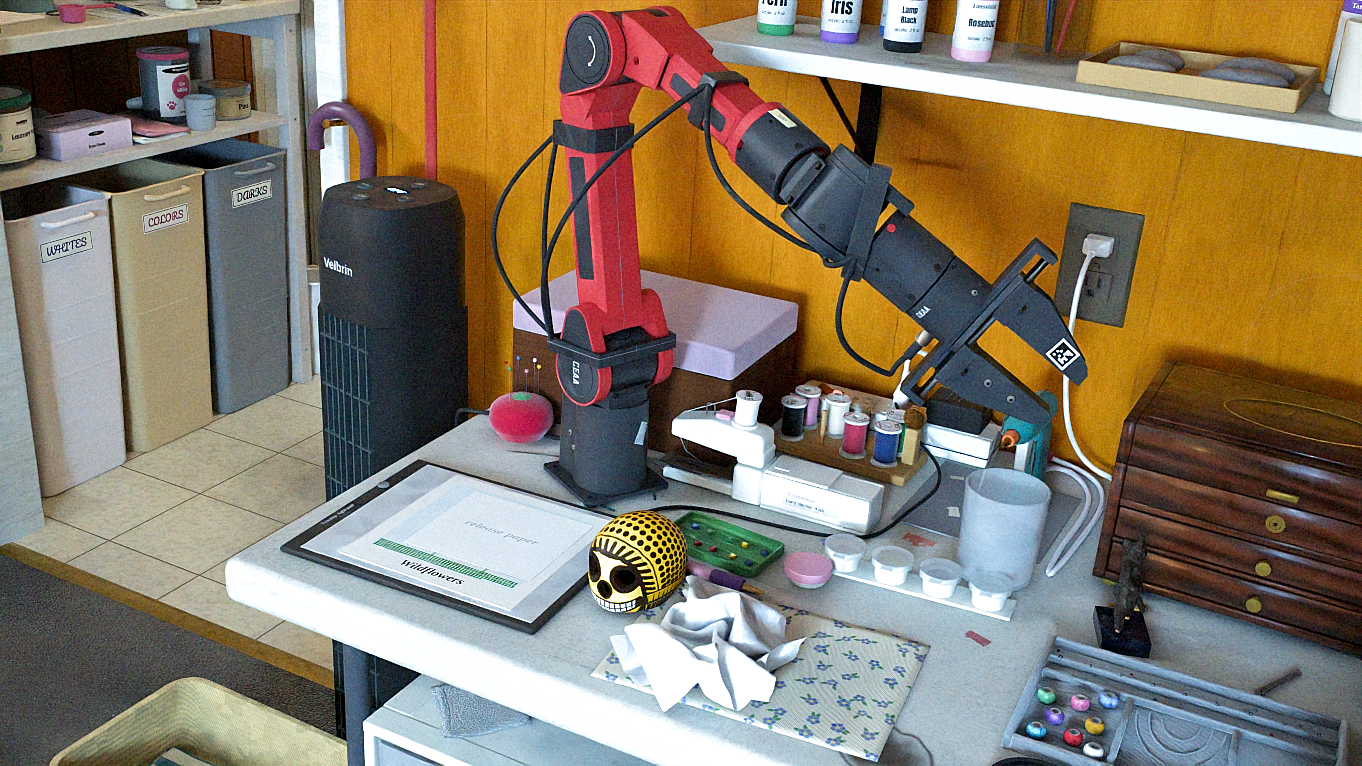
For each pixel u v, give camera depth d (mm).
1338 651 1116
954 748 970
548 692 1018
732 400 1330
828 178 1004
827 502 1250
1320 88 1174
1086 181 1326
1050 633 1116
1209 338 1319
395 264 1465
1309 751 974
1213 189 1274
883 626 1111
